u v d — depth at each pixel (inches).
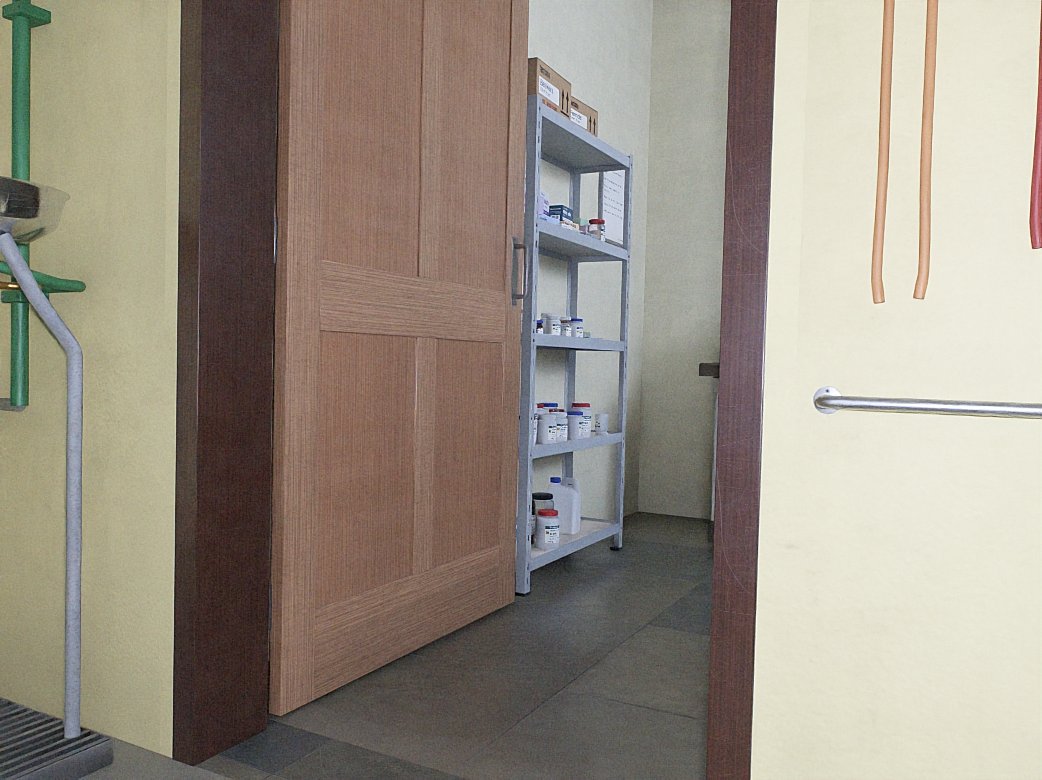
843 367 41.77
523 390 112.82
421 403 89.37
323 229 75.44
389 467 85.33
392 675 83.98
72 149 70.14
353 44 78.06
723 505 44.54
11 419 74.87
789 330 42.97
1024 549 38.23
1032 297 37.92
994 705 38.91
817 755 42.68
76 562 63.13
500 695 79.60
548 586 119.06
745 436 43.92
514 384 107.29
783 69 42.88
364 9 79.25
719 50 172.42
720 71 172.40
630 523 168.27
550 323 123.48
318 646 76.53
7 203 56.10
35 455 73.30
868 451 41.29
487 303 100.62
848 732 41.96
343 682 79.82
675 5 176.64
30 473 73.68
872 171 40.98
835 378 41.95
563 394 147.33
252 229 67.47
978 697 39.21
